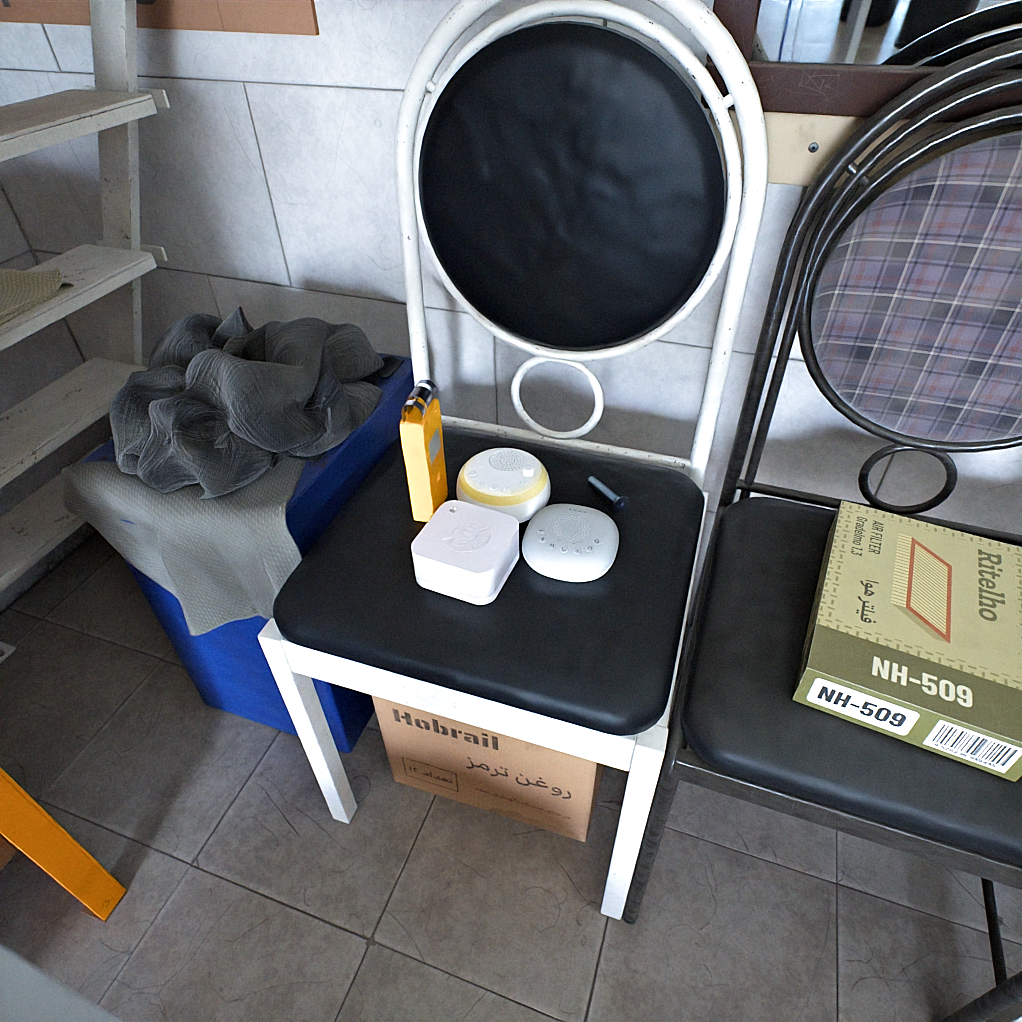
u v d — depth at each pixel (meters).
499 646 0.671
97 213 1.161
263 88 0.925
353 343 0.906
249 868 0.991
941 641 0.614
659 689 0.639
